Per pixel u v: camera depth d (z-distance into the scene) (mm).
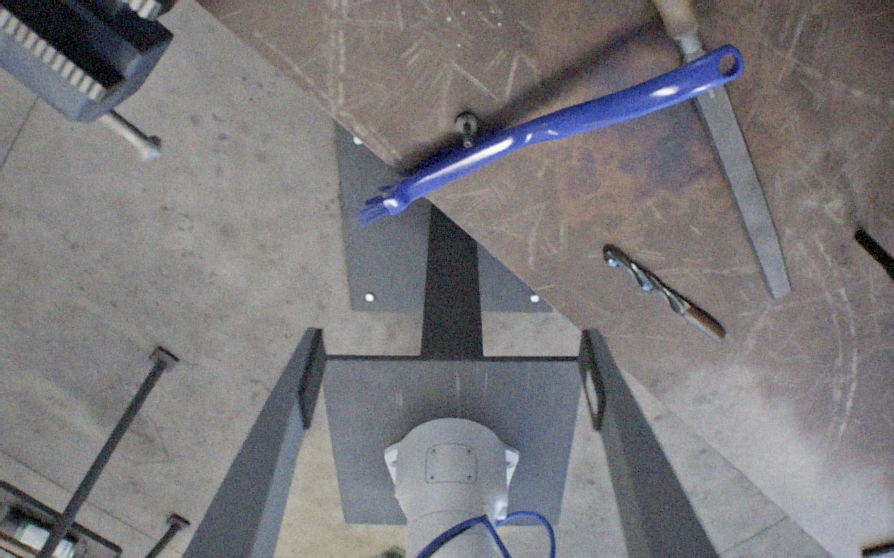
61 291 1628
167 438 1920
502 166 489
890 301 550
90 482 1482
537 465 903
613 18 427
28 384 1818
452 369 808
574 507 2055
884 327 566
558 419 853
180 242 1541
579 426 1852
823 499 703
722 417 629
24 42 292
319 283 1599
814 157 477
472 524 726
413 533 743
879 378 600
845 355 584
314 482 2008
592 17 427
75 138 1394
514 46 440
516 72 450
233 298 1629
